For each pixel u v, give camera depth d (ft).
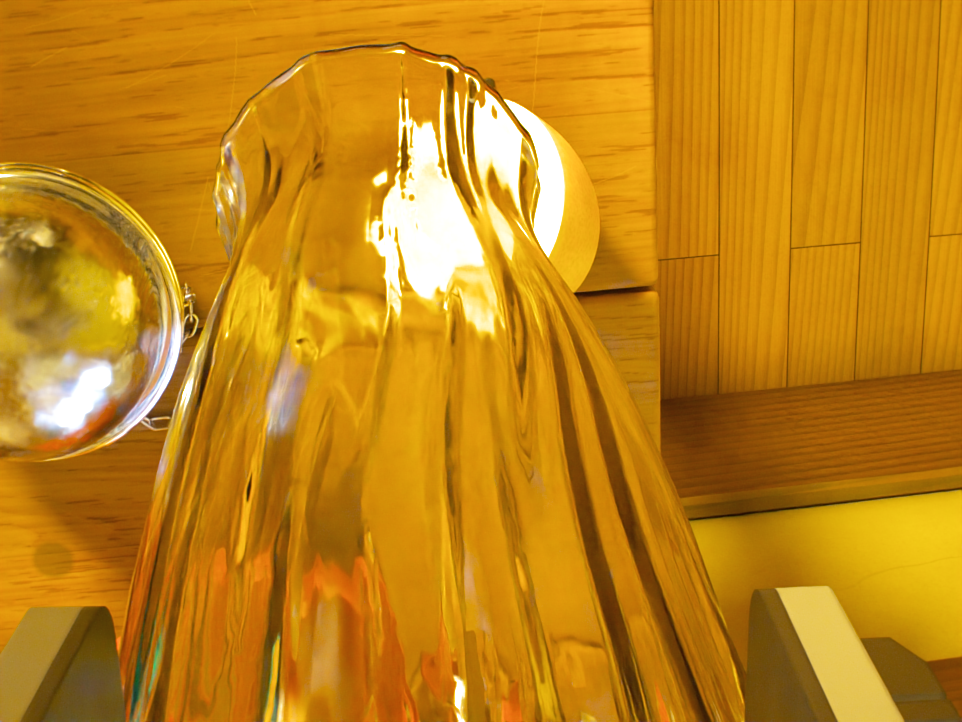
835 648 0.386
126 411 1.249
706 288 3.650
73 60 1.288
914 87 3.507
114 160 1.327
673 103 3.458
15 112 1.300
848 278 3.683
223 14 1.288
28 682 0.379
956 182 3.615
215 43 1.297
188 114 1.319
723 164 3.530
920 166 3.588
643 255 1.421
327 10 1.297
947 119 3.548
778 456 3.406
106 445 1.311
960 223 3.660
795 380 3.778
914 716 0.375
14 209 1.175
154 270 1.261
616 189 1.392
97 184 1.232
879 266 3.680
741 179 3.550
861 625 2.836
